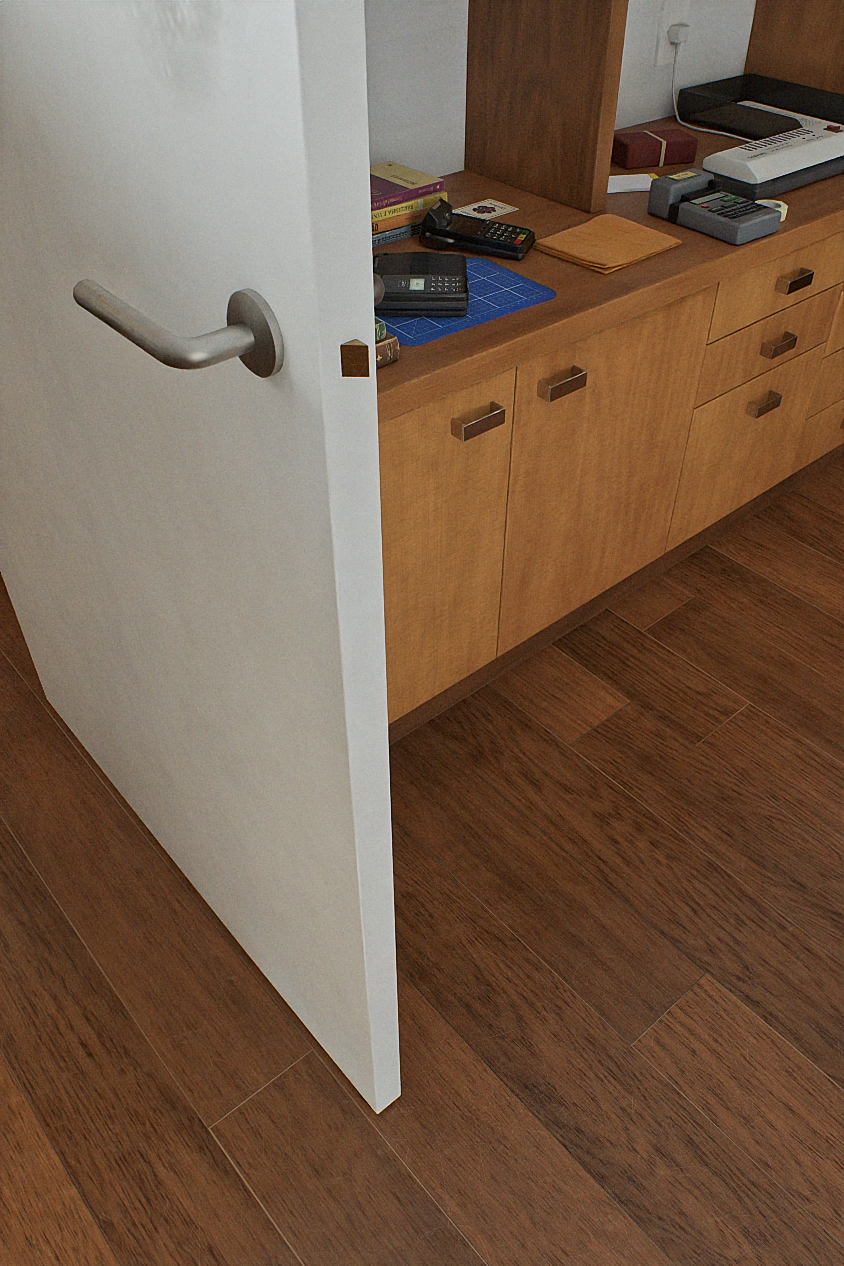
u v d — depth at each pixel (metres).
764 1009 1.352
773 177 1.639
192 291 0.624
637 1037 1.324
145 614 1.034
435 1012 1.353
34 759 1.694
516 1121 1.242
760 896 1.488
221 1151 1.215
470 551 1.478
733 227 1.492
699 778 1.660
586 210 1.615
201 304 0.622
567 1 1.459
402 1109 1.254
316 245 0.500
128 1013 1.351
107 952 1.421
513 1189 1.181
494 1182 1.187
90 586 1.164
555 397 1.374
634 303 1.390
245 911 1.295
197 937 1.440
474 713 1.774
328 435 0.576
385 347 1.188
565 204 1.643
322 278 0.514
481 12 1.592
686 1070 1.290
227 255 0.569
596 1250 1.129
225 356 0.564
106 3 0.548
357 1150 1.216
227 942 1.434
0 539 1.469
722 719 1.761
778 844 1.559
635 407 1.570
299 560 0.678
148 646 1.081
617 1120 1.242
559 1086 1.276
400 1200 1.172
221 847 1.237
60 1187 1.180
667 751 1.705
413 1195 1.177
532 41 1.542
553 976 1.393
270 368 0.575
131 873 1.522
